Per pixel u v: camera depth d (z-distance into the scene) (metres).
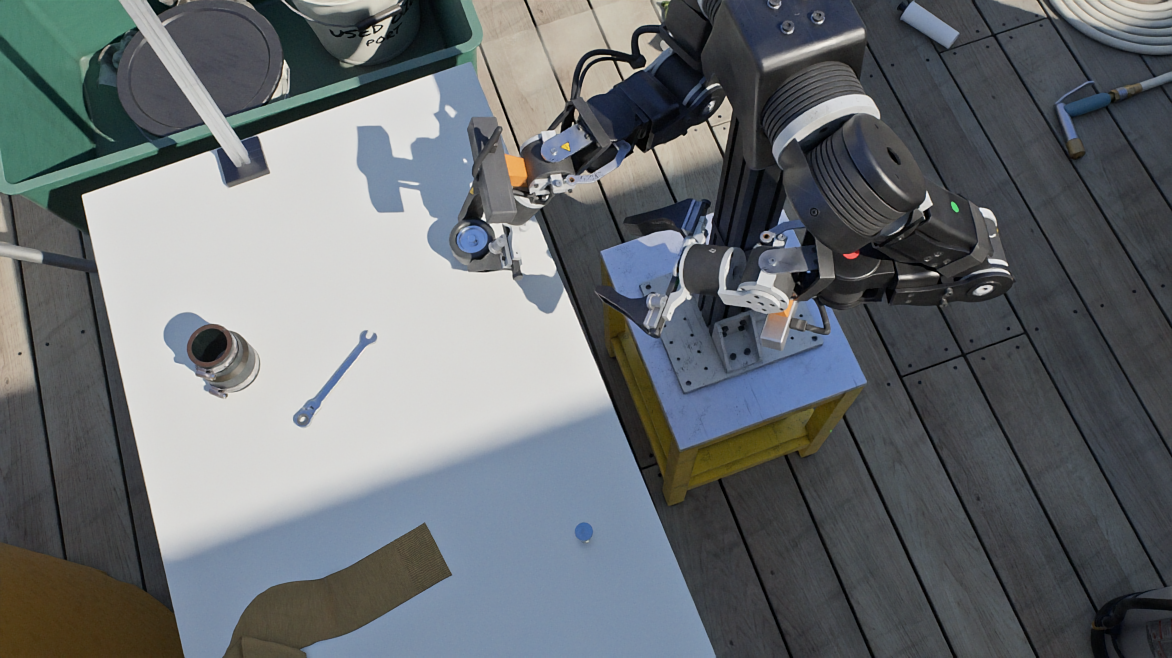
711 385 1.597
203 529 1.209
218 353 1.287
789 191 0.920
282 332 1.297
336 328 1.296
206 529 1.209
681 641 1.140
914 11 2.347
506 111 2.356
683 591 1.159
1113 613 1.722
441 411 1.250
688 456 1.624
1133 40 2.329
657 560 1.173
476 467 1.222
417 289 1.311
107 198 1.381
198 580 1.188
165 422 1.260
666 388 1.599
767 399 1.585
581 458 1.221
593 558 1.177
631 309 1.124
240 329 1.302
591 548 1.181
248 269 1.332
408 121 1.404
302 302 1.312
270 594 1.176
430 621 1.159
